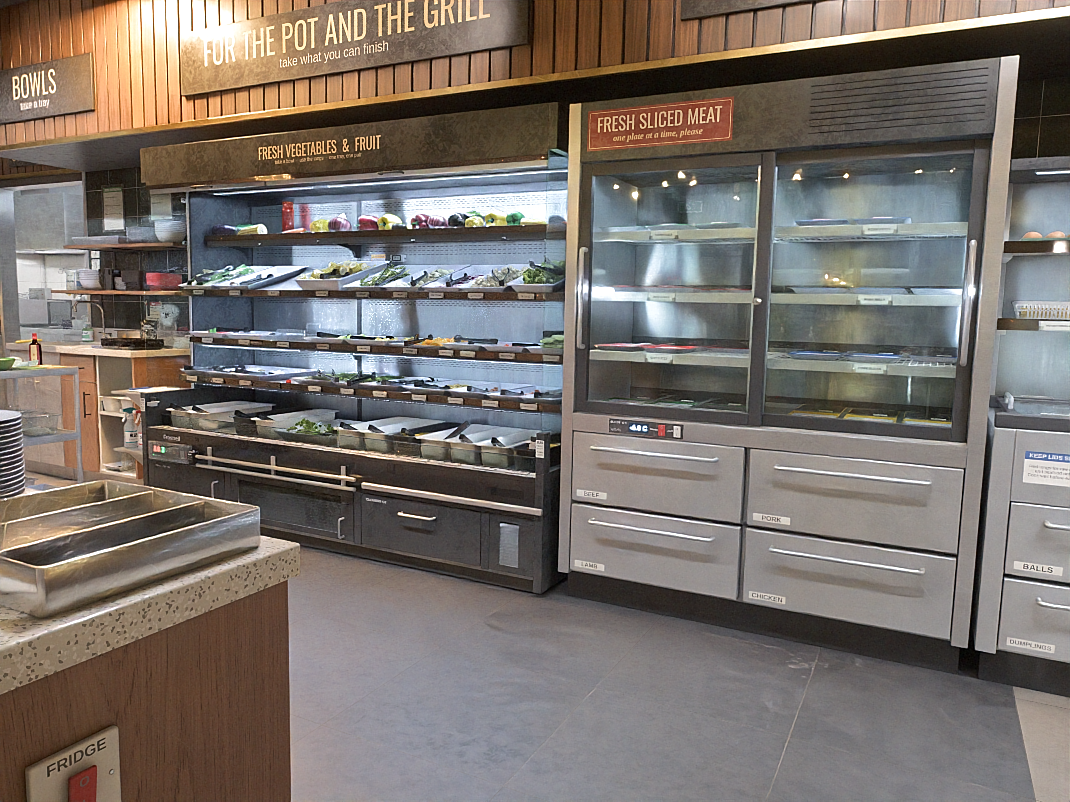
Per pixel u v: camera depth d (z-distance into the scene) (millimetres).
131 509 1022
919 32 2600
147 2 4262
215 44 4033
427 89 3501
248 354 4920
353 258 4518
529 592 3336
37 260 8999
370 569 3584
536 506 3232
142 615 789
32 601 733
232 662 903
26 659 689
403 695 2426
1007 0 2487
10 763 687
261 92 3945
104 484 1090
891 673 2649
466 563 3422
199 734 868
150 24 4267
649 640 2873
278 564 952
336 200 4508
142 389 4522
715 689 2509
